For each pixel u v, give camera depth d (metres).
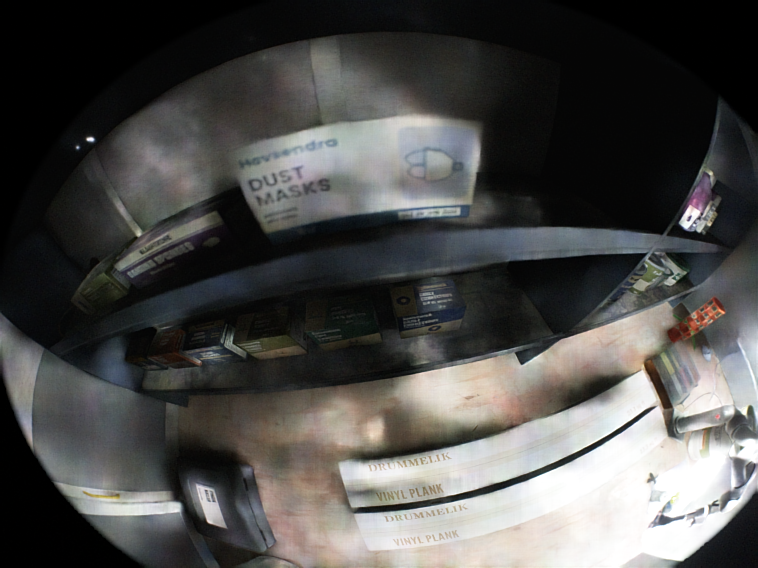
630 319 0.899
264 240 0.241
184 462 0.409
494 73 0.182
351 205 0.208
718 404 0.421
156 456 0.370
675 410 0.519
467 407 0.709
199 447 0.549
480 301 0.660
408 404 0.726
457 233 0.171
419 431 0.661
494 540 0.346
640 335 0.830
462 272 0.791
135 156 0.135
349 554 0.316
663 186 0.155
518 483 0.456
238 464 0.503
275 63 0.104
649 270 0.543
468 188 0.210
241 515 0.317
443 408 0.711
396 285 0.711
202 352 0.453
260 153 0.128
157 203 0.275
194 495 0.318
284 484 0.509
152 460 0.336
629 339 0.823
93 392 0.232
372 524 0.384
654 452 0.433
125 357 0.397
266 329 0.469
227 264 0.215
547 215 0.265
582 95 0.150
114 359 0.359
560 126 0.265
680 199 0.138
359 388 0.767
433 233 0.168
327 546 0.336
